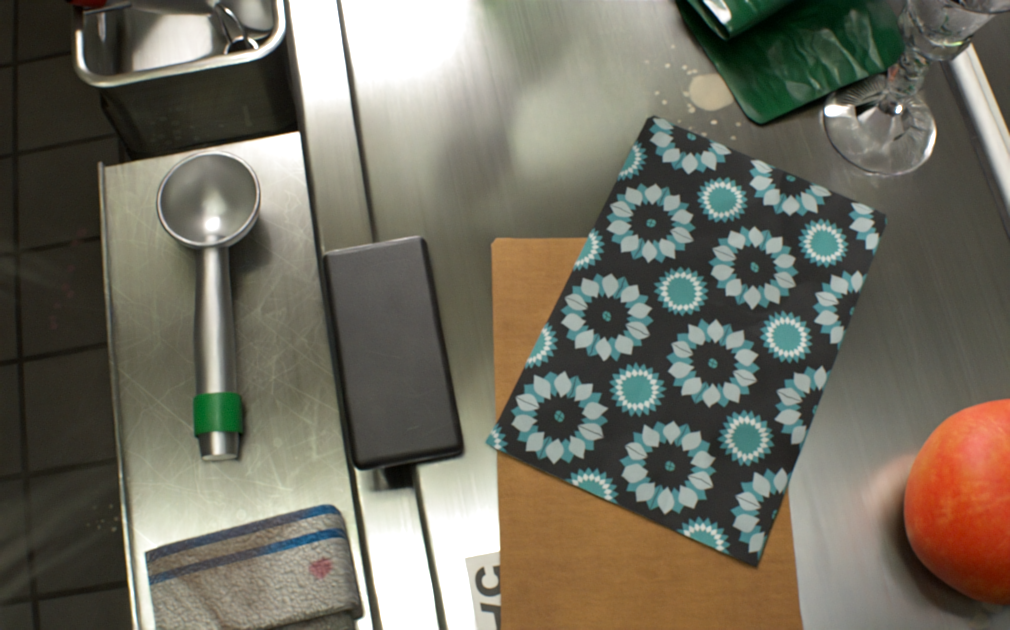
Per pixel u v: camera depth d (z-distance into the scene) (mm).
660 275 528
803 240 536
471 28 581
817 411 507
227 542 586
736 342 516
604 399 506
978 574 424
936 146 557
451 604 476
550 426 501
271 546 585
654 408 504
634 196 543
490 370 514
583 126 560
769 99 561
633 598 475
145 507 615
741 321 520
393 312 512
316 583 579
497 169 551
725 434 500
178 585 579
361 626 593
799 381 510
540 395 506
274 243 674
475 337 519
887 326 522
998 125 560
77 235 1529
